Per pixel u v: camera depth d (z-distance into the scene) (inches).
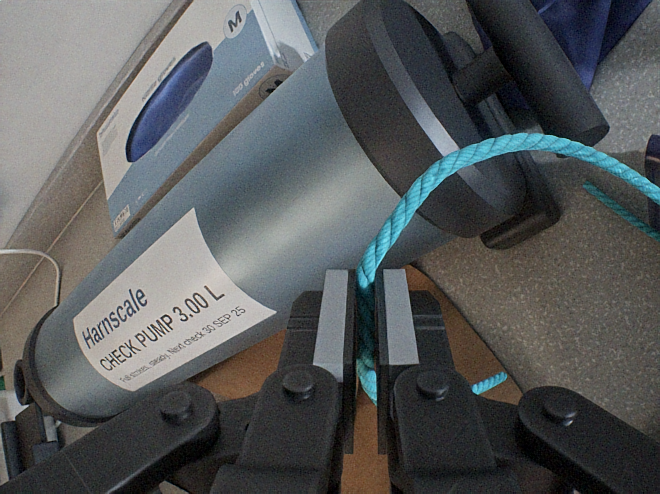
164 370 12.76
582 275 9.71
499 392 10.15
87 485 2.31
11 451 17.40
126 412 2.81
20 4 14.32
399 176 7.39
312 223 8.52
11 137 19.69
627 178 5.39
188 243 10.08
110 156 17.97
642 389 8.76
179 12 16.29
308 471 2.24
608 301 9.34
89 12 15.69
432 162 7.12
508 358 10.60
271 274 9.45
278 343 13.67
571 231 9.92
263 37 12.73
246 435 2.64
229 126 13.98
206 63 15.63
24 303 31.00
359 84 7.28
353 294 4.06
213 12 14.33
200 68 15.78
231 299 10.14
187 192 10.38
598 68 9.69
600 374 9.31
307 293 4.41
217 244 9.62
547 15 10.05
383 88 7.04
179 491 2.77
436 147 6.98
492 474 2.11
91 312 12.86
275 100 8.99
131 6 16.12
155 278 10.87
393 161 7.31
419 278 12.12
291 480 2.14
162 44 16.14
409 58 7.46
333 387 2.99
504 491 2.01
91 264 24.13
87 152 21.46
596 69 9.71
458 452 2.47
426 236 8.51
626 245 9.19
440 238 8.72
